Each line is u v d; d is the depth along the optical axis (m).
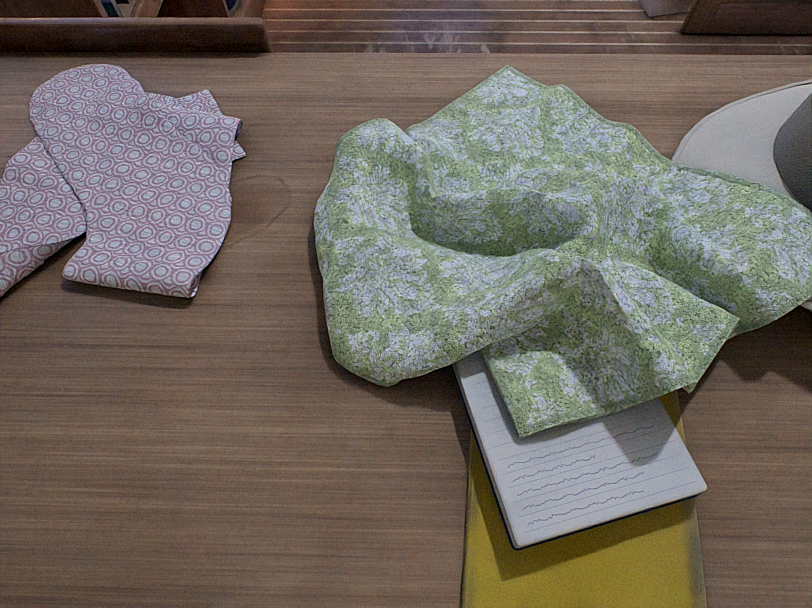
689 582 0.263
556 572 0.266
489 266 0.343
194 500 0.286
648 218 0.348
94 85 0.439
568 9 1.722
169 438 0.303
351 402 0.312
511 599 0.261
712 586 0.265
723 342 0.303
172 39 0.457
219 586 0.267
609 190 0.331
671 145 0.407
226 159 0.393
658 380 0.259
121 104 0.419
